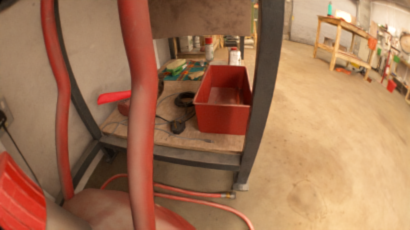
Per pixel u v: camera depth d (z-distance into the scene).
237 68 0.698
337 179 0.444
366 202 0.293
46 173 0.271
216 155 0.462
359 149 0.534
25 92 0.192
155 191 0.494
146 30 0.083
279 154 0.606
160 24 0.649
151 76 0.101
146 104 0.101
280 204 0.425
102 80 0.594
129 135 0.098
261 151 0.630
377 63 2.128
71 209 0.098
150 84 0.101
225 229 0.379
